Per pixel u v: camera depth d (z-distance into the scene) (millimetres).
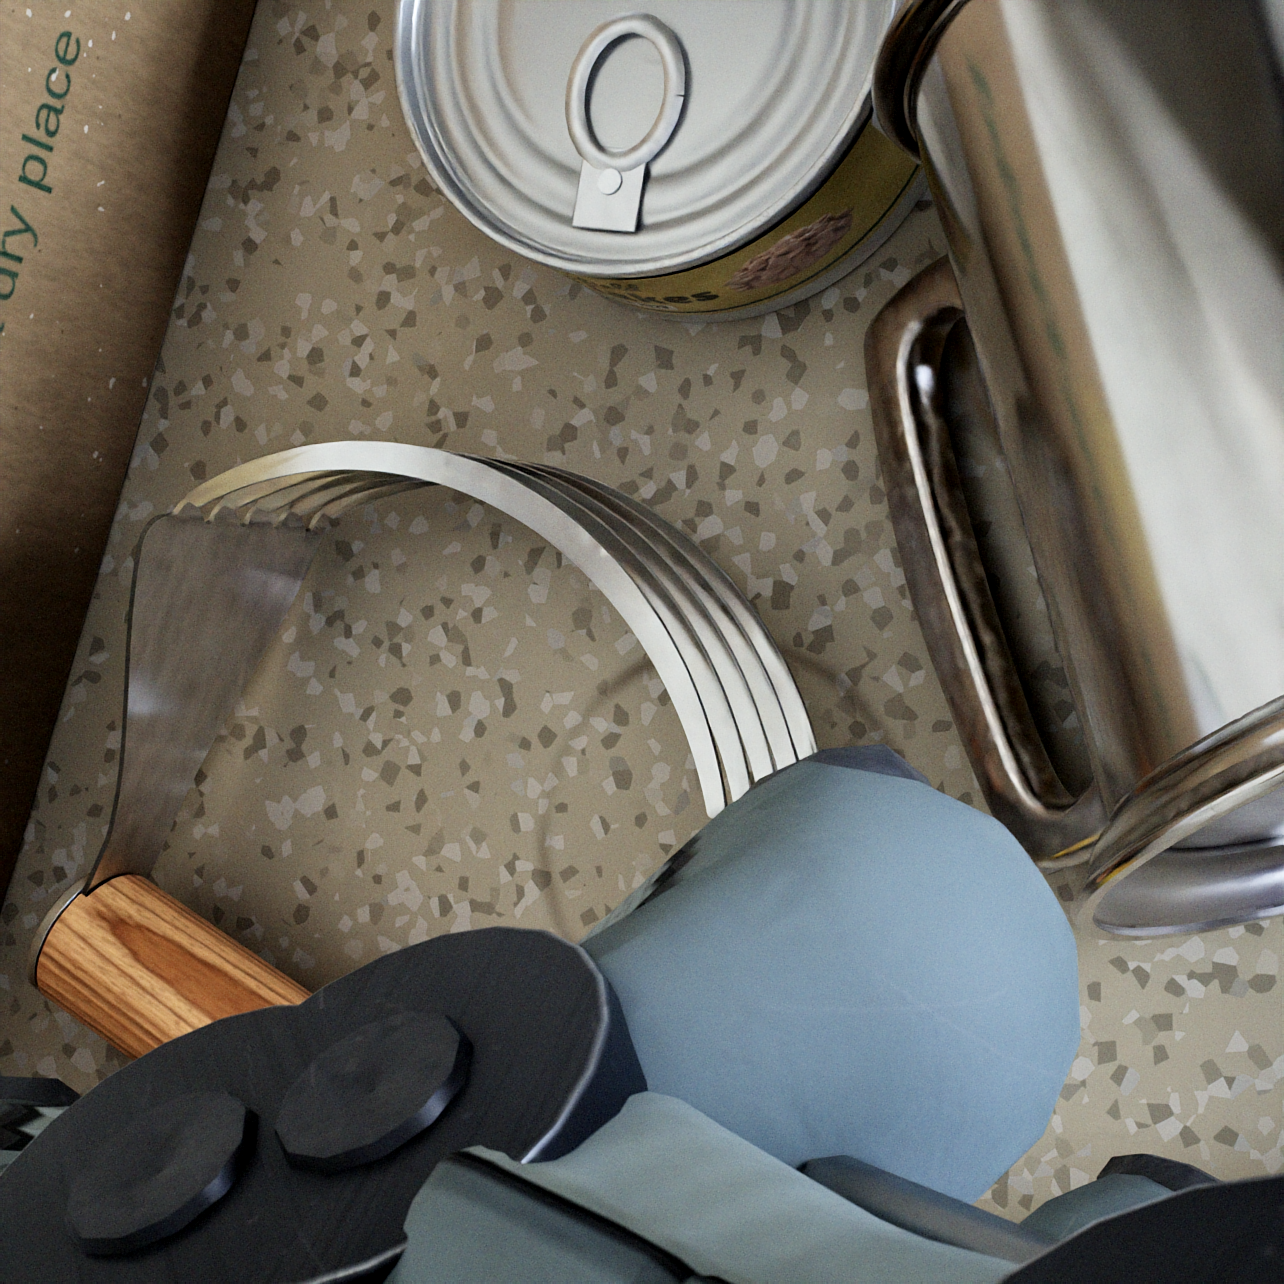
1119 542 302
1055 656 394
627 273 386
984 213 326
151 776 429
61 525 453
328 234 453
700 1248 68
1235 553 288
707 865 83
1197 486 293
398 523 443
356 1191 75
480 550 436
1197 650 291
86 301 442
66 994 426
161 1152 81
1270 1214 57
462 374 440
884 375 397
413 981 83
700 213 386
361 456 392
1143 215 303
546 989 79
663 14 391
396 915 436
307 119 457
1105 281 306
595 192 392
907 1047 78
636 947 80
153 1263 76
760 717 384
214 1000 415
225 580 426
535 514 379
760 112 384
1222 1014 379
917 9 332
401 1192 74
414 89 407
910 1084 79
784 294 410
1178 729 294
